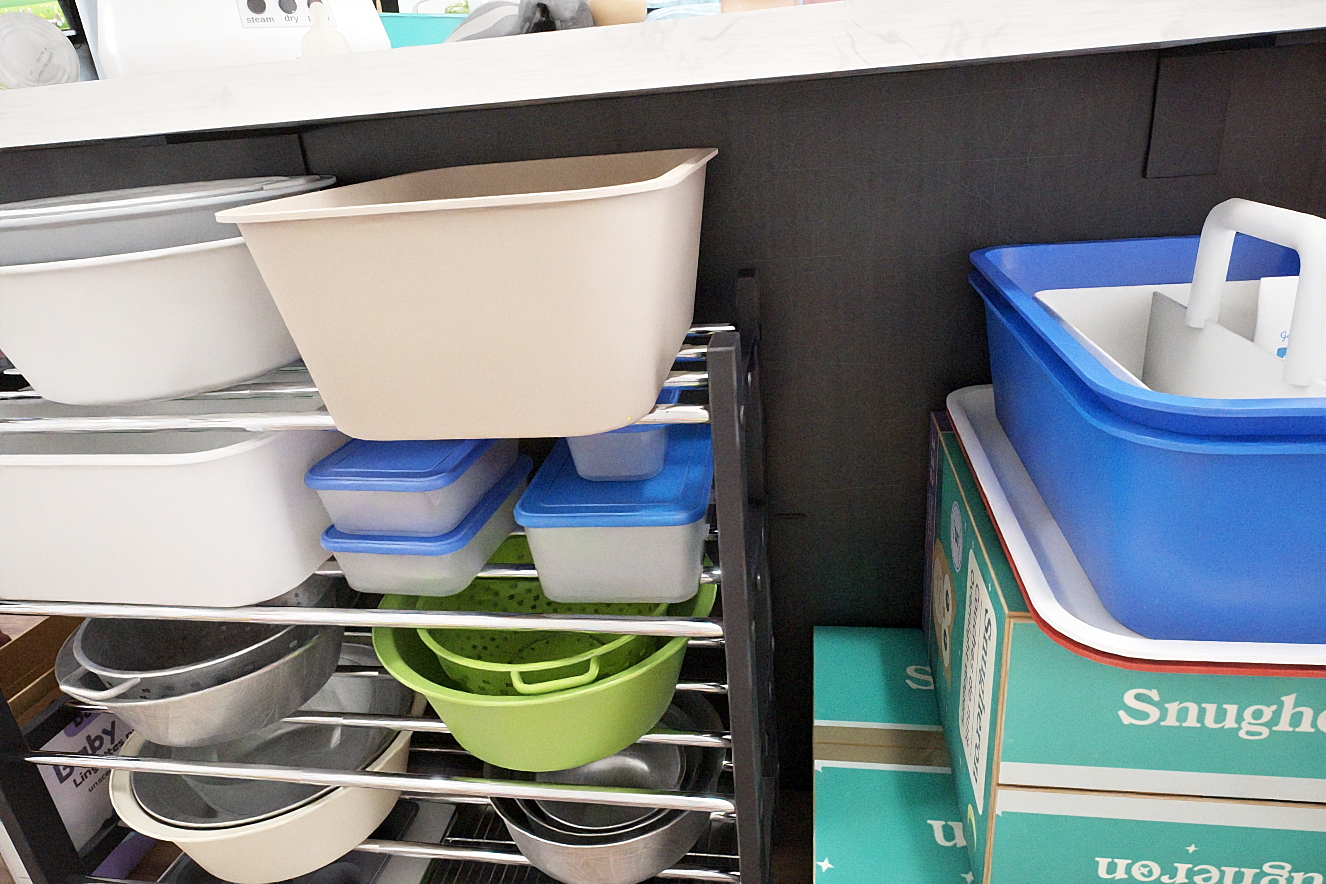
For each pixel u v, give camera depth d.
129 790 0.879
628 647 0.751
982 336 0.846
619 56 0.551
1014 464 0.713
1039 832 0.589
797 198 0.825
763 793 0.967
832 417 0.905
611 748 0.768
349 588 0.937
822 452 0.923
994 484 0.642
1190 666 0.443
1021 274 0.795
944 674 0.806
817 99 0.787
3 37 0.751
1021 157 0.778
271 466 0.696
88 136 0.634
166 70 0.693
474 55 0.565
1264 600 0.442
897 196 0.809
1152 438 0.406
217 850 0.843
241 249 0.674
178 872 1.010
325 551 0.795
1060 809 0.578
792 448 0.927
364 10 0.773
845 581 0.980
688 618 0.666
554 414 0.539
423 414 0.553
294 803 0.837
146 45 0.687
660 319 0.564
